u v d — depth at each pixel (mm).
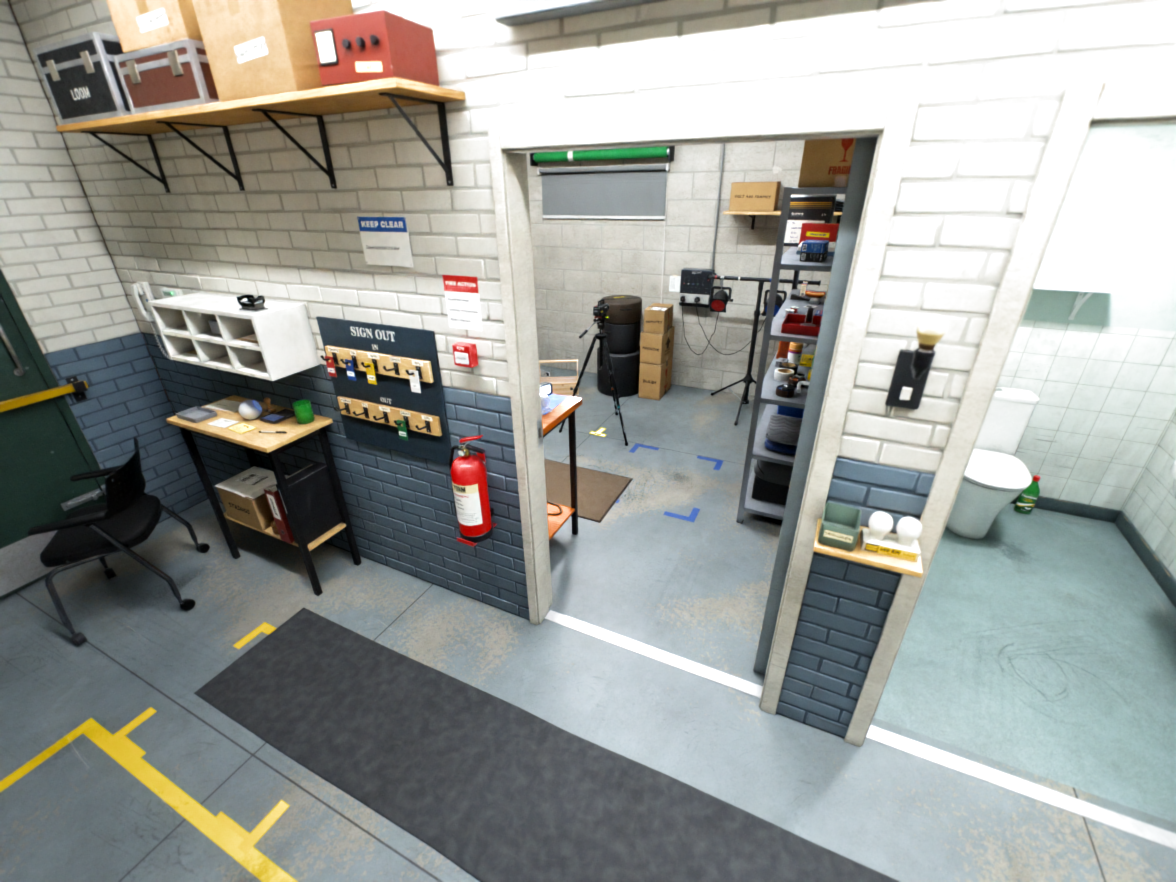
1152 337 2764
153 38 1700
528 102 1525
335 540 3092
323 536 2723
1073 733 1989
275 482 2807
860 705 1876
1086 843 1659
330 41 1422
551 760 1935
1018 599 2627
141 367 3127
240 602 2712
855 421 1487
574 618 2574
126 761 1959
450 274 1905
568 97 1469
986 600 2626
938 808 1764
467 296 1911
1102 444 3056
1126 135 2503
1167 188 2515
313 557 3034
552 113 1505
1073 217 2708
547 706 2142
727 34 1247
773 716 2083
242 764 1945
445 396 2179
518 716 2098
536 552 2354
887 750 1948
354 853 1678
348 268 2124
